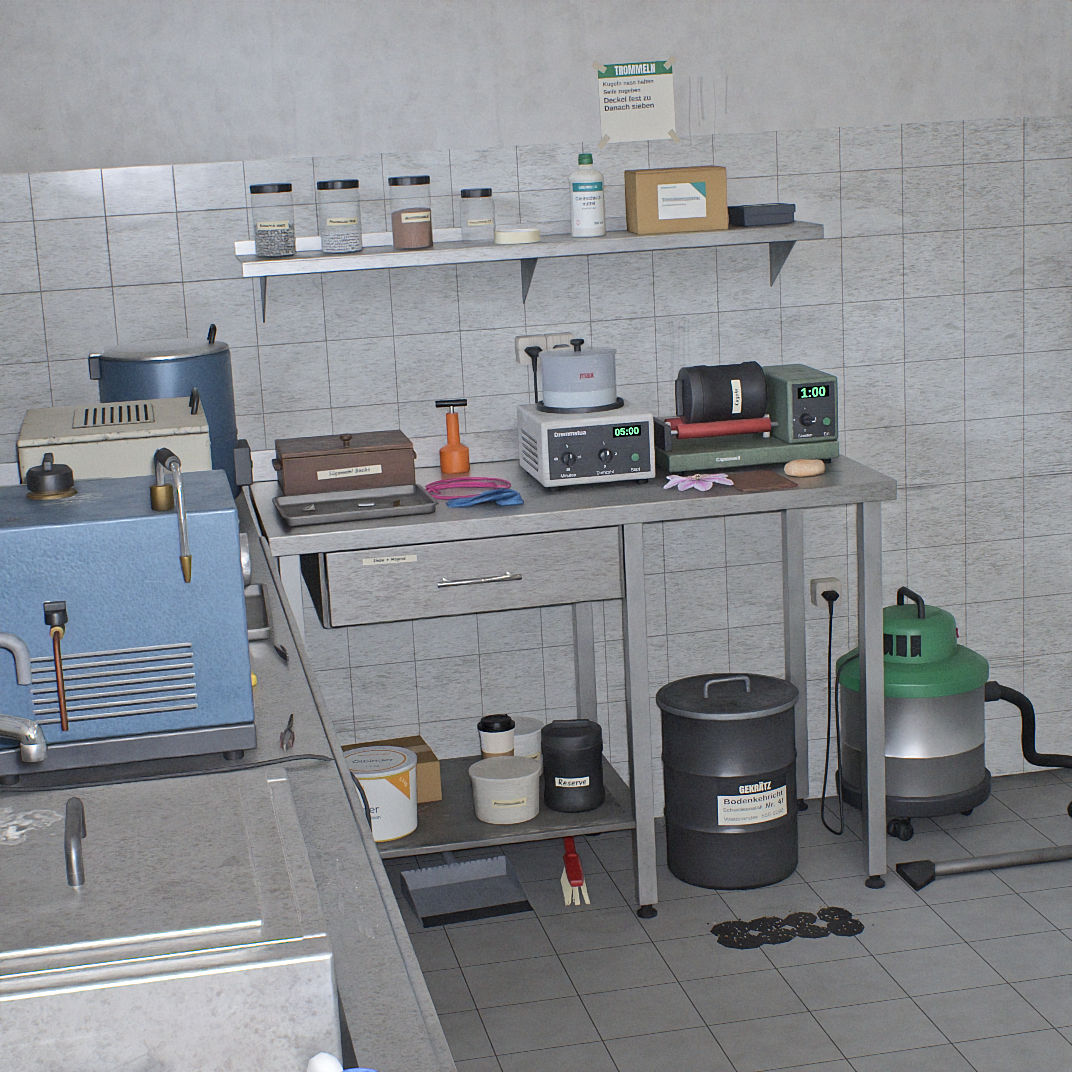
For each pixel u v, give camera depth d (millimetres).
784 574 4759
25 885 1335
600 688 4773
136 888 1320
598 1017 3834
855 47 4587
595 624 4738
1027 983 3884
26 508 2571
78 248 4332
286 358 4469
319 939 1252
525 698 4740
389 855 4145
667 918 4274
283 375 4475
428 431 4566
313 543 3932
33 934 1254
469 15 4400
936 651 4592
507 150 4475
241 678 2552
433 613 4026
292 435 4506
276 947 1243
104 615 2501
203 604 2523
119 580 2496
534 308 4558
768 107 4574
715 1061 3638
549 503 4099
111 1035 1213
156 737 2545
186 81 4308
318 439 4433
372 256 4232
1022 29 4658
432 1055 1760
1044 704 5017
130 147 4312
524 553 4039
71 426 3537
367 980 1917
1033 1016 3747
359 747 4533
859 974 3960
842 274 4689
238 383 4459
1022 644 4972
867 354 4740
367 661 4645
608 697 4781
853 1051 3648
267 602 3308
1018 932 4115
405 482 4339
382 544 3960
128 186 4328
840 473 4255
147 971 1218
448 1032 3804
